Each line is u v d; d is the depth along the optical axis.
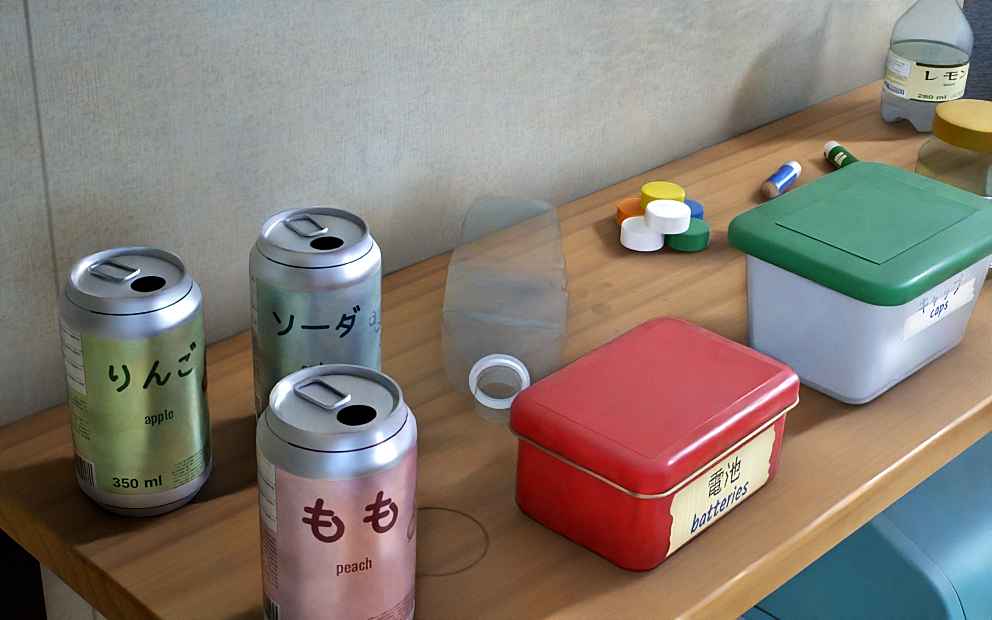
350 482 0.601
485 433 0.825
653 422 0.720
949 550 1.147
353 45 0.895
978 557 1.153
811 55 1.274
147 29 0.787
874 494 0.808
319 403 0.617
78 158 0.785
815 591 1.197
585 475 0.716
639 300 0.970
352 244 0.745
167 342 0.698
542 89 1.035
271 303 0.747
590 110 1.082
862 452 0.826
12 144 0.754
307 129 0.893
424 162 0.976
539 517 0.749
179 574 0.708
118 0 0.768
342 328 0.753
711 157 1.187
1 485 0.762
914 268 0.825
